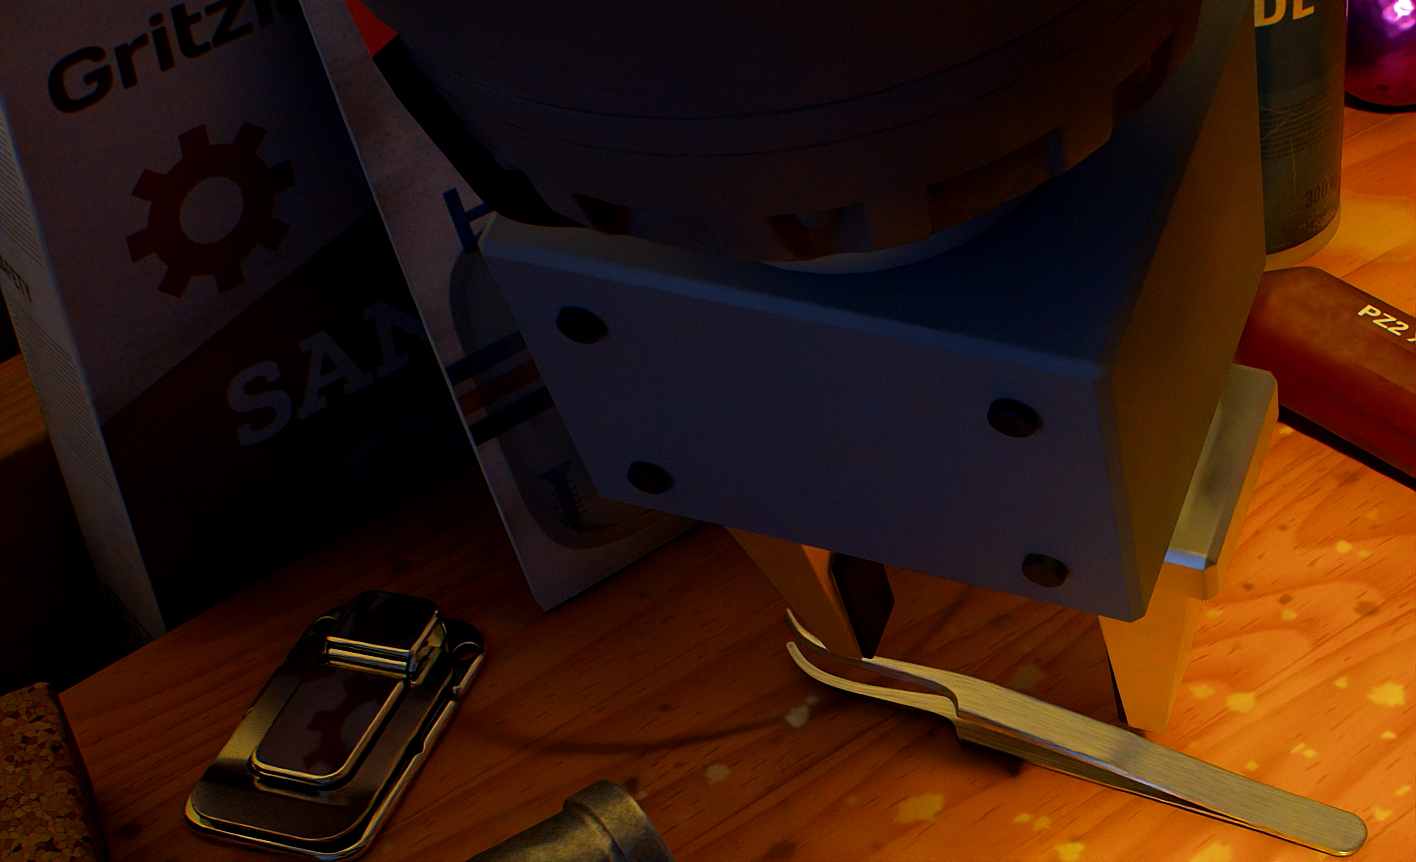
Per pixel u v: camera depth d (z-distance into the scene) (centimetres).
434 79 24.4
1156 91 26.6
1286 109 55.3
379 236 49.7
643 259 30.1
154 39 43.6
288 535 52.1
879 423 31.5
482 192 26.7
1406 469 51.6
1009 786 46.5
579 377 32.8
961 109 23.9
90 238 44.9
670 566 51.1
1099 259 29.5
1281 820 45.3
